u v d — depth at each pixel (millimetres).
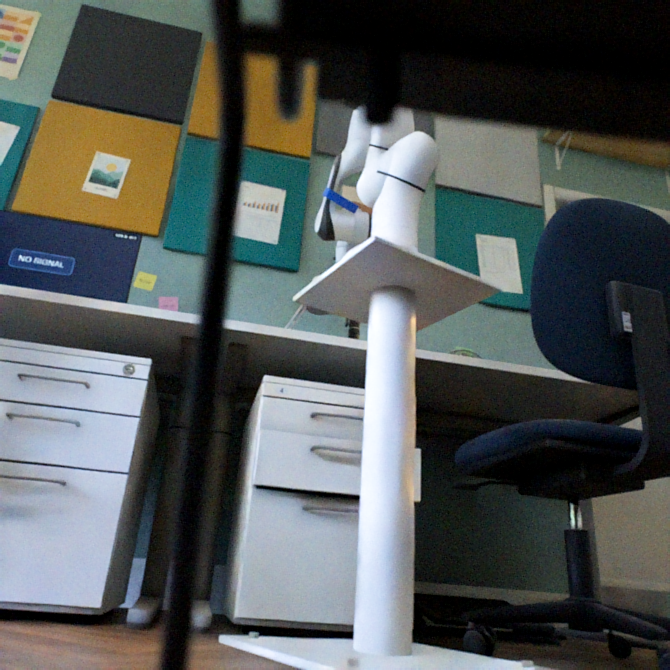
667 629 1270
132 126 2681
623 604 2523
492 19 343
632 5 329
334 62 364
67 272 2053
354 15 348
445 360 1645
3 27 2762
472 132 3134
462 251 2821
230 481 2211
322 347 1615
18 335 1702
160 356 1778
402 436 1164
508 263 2851
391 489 1118
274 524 1400
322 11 349
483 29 350
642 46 352
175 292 2450
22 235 2068
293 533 1402
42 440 1359
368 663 880
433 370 1717
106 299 2047
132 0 3001
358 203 2820
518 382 1758
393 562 1067
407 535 1099
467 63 358
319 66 385
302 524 1414
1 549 1259
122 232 2156
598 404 1893
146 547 2064
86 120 2640
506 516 2394
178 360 1799
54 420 1345
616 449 1291
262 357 1721
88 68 2750
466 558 2294
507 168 3090
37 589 1246
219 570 2079
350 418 1502
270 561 1367
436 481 2386
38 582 1251
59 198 2467
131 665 779
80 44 2792
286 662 899
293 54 361
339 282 1299
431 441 2249
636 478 1288
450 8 339
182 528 386
